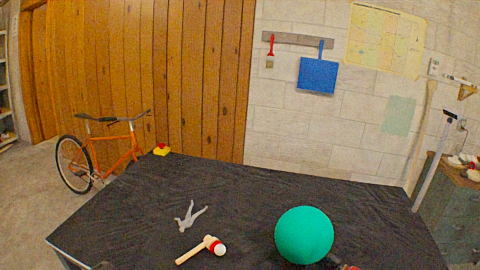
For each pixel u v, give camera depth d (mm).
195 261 634
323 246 571
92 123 2127
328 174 1722
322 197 986
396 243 712
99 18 1682
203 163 1196
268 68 1548
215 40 1546
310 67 1417
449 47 1151
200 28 1536
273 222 825
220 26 1501
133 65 1770
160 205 856
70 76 1993
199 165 1173
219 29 1510
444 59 1194
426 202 1351
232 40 1519
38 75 2510
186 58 1644
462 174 1059
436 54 1202
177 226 763
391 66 1325
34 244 1233
